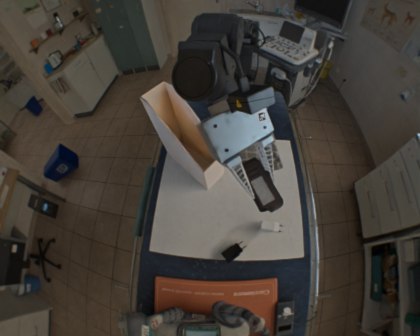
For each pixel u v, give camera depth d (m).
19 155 1.853
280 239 0.484
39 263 0.972
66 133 1.908
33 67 1.030
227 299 0.392
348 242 1.031
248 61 0.526
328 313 0.750
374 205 0.865
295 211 0.525
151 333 0.266
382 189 0.798
